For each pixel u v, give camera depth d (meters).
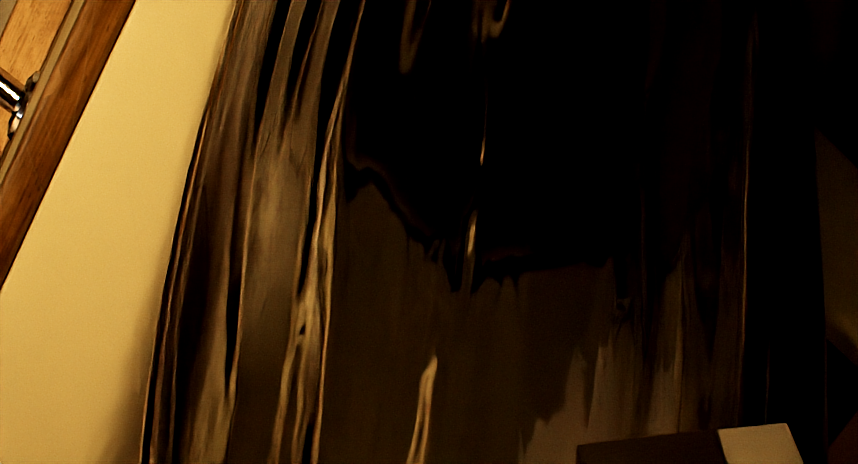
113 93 0.317
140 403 0.340
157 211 0.325
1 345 0.338
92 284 0.332
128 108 0.318
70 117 0.320
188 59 0.314
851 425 0.268
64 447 0.345
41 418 0.343
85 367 0.338
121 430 0.343
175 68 0.315
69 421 0.343
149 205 0.325
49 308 0.334
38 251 0.330
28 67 0.712
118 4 0.311
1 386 0.341
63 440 0.345
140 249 0.328
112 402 0.341
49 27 0.705
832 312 0.262
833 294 0.265
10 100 0.620
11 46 0.709
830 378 0.265
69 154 0.322
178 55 0.314
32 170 0.324
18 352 0.338
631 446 0.130
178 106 0.317
